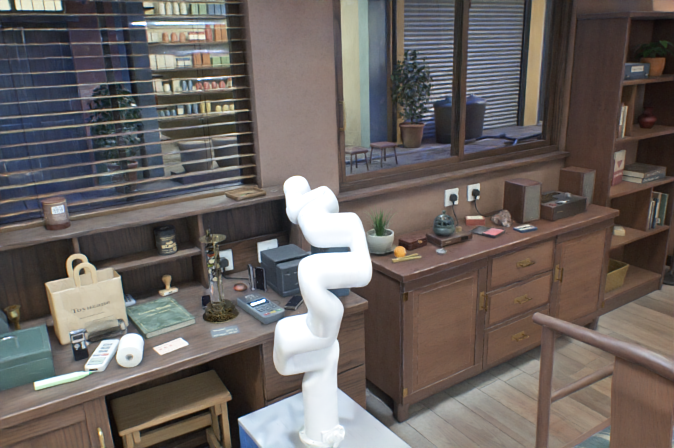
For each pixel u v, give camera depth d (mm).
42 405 1466
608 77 3081
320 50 2327
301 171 2417
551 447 2417
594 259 3131
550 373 1596
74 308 1757
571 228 2897
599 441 1774
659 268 3842
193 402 1992
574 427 2538
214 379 2126
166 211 2029
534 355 3122
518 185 2893
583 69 3194
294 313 1928
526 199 2885
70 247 1921
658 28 3542
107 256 2038
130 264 1977
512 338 2867
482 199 3098
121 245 2056
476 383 2882
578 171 3132
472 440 2474
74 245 1837
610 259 3738
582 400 2724
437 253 2547
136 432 1891
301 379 1935
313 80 2343
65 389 1531
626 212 3710
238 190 2233
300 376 1929
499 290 2720
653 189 3769
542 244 2817
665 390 1303
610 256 3954
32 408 1454
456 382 2747
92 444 1574
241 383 2056
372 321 2608
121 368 1624
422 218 2881
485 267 2620
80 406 1530
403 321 2406
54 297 1713
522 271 2780
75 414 1527
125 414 1936
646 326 3401
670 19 3473
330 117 2432
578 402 2710
